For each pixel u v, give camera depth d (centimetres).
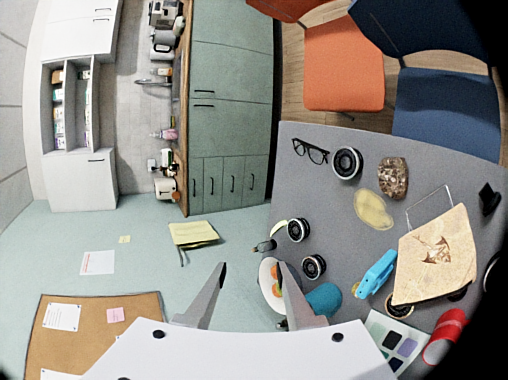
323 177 48.7
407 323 18.8
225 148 151.1
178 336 7.0
